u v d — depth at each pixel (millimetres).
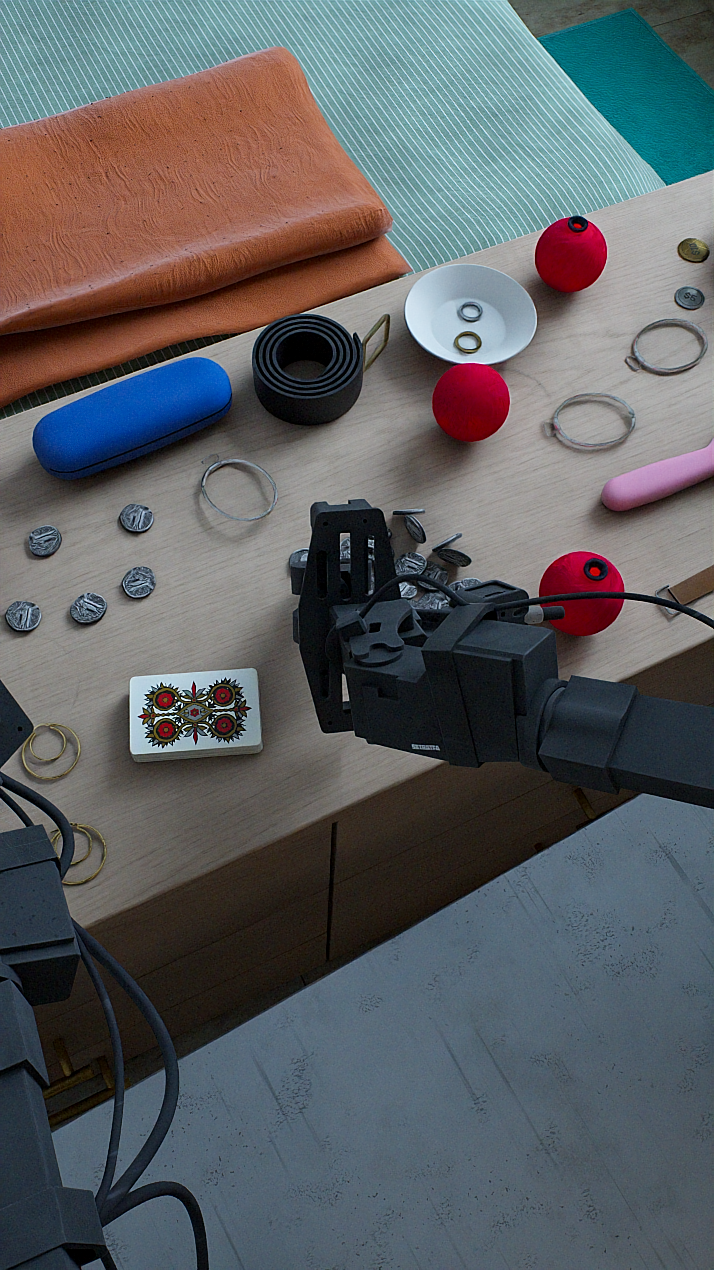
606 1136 723
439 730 545
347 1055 741
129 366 1095
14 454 830
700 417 864
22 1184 351
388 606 624
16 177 1142
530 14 2249
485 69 1298
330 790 722
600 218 955
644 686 830
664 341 897
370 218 1121
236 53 1308
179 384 815
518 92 1283
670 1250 695
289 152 1185
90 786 719
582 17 2250
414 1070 738
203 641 767
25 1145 359
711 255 940
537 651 510
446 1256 690
